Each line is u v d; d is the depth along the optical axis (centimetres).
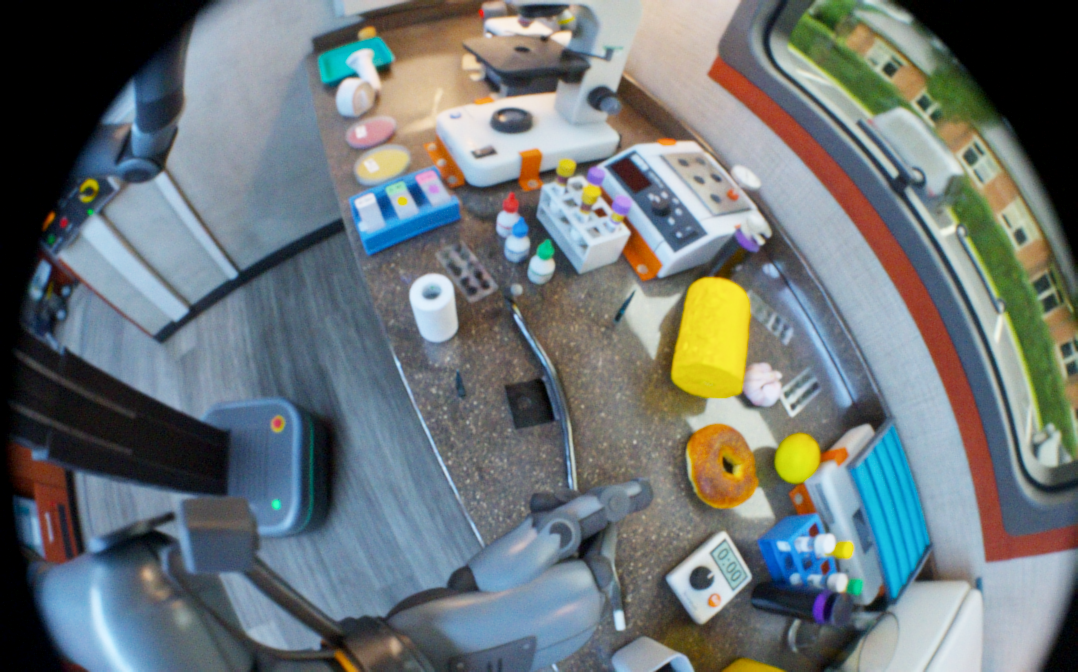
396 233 45.2
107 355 108.6
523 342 46.2
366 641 12.3
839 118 33.0
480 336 45.5
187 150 59.5
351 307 136.7
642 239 49.3
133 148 16.5
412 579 119.0
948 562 40.8
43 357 21.0
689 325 44.0
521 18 29.6
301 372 128.0
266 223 112.5
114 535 5.8
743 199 47.2
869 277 42.4
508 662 15.5
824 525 45.1
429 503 125.7
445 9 66.1
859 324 48.0
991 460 30.0
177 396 115.4
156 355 116.3
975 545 34.6
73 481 89.0
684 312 46.8
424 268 46.6
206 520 7.7
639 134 60.3
